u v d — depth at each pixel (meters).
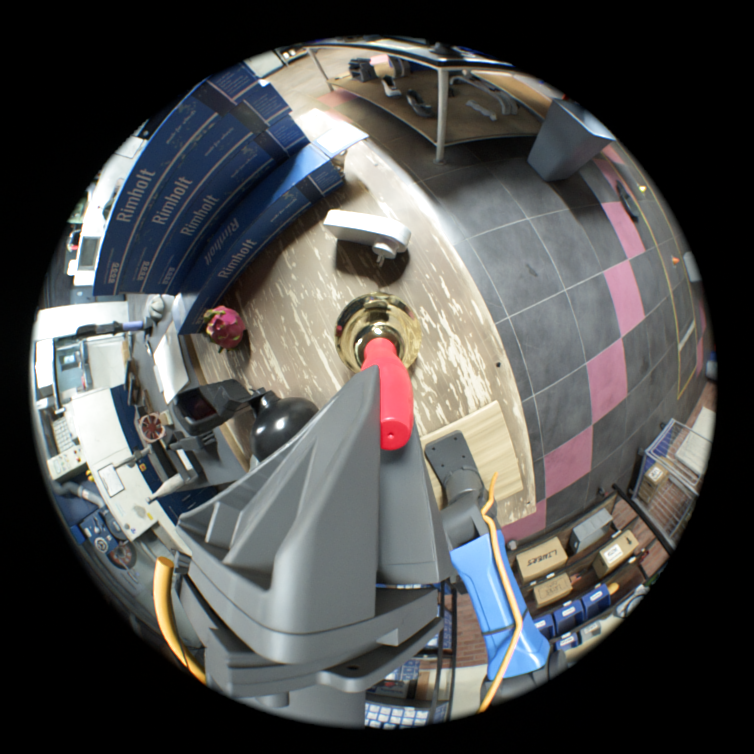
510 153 0.561
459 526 0.190
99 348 1.302
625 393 0.733
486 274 0.882
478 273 0.892
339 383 0.340
